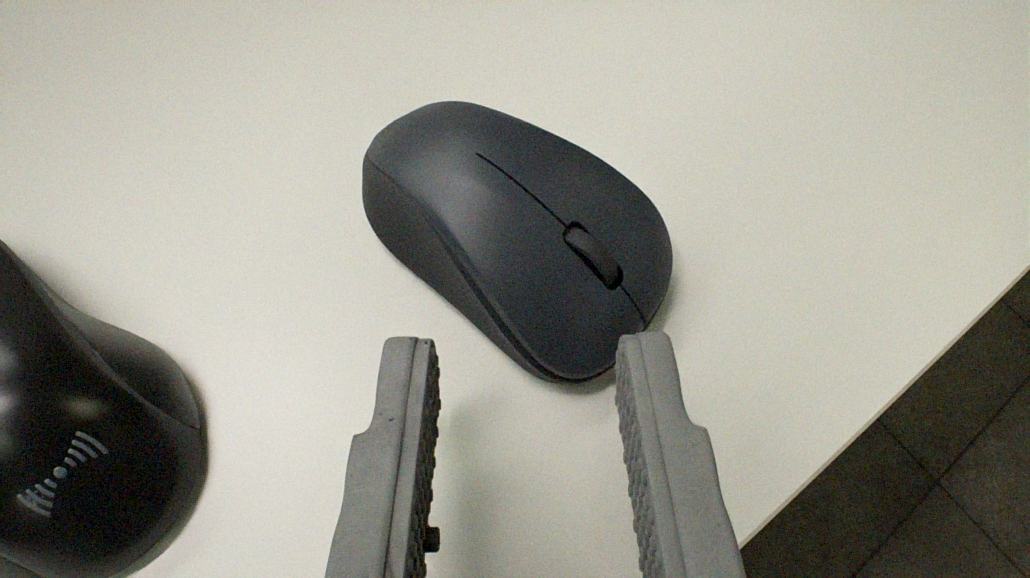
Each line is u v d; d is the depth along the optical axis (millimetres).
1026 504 944
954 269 237
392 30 247
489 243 183
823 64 264
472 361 207
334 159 226
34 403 155
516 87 244
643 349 156
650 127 244
